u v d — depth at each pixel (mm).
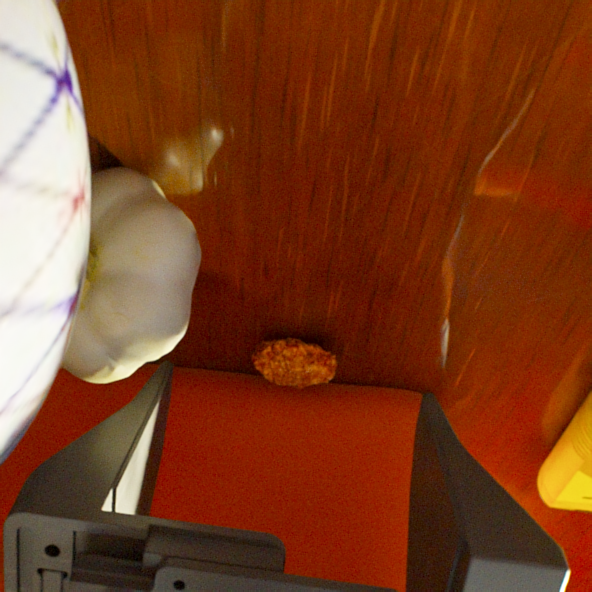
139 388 346
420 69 200
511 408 334
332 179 238
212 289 296
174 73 214
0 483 341
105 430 254
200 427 340
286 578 208
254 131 227
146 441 262
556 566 217
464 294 274
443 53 195
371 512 320
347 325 302
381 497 321
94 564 219
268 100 216
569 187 226
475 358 307
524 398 326
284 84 211
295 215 254
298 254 270
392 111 213
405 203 241
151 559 216
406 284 275
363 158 229
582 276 257
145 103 224
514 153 218
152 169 247
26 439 345
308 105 216
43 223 132
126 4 198
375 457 326
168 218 233
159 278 234
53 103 132
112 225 235
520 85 200
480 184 230
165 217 233
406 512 320
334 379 337
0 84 122
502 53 193
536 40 188
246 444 336
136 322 234
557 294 266
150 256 232
